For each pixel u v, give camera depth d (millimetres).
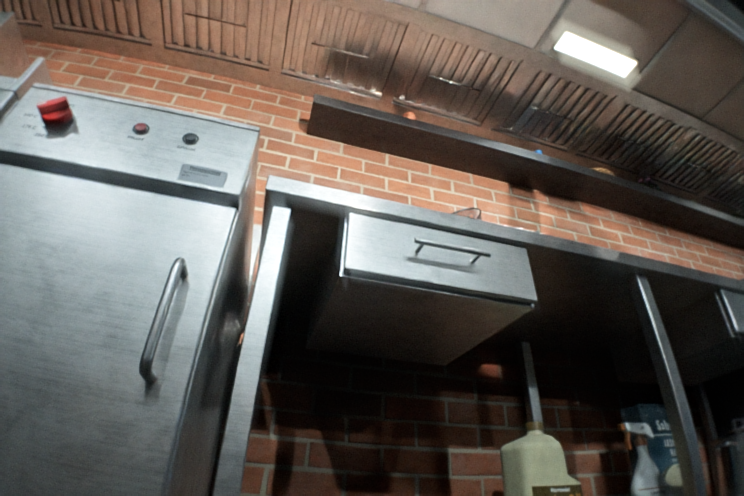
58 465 356
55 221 498
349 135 1806
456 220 874
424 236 842
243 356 620
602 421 1408
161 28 1664
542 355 1501
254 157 673
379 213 829
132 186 570
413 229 845
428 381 1318
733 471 1053
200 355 491
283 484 1035
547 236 930
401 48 1731
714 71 1688
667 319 1216
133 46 1735
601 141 2127
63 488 346
